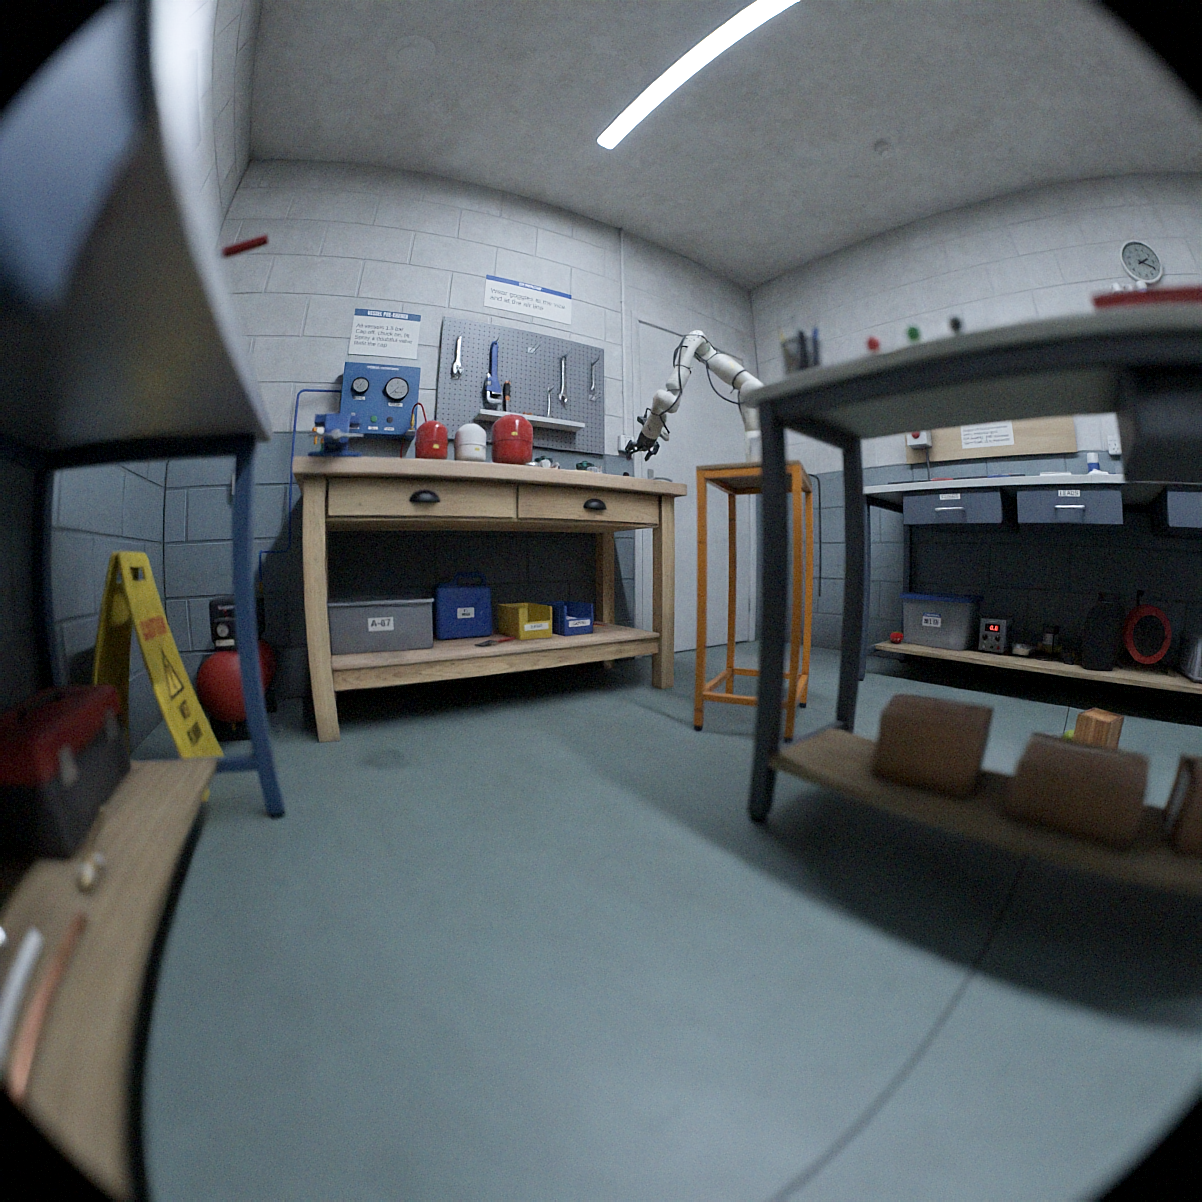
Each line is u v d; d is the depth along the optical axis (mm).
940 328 1907
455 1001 437
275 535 1615
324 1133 191
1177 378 245
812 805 944
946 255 1737
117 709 567
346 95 1013
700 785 1093
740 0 658
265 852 678
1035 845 421
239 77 578
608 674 2279
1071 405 540
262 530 1582
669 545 1962
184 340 345
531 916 628
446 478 1451
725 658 2612
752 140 1508
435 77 1055
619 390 2465
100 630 660
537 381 2175
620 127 1451
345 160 1447
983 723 593
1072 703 1282
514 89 1210
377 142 1386
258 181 1245
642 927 605
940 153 1204
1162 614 956
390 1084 287
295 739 1267
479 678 2157
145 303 249
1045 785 459
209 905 485
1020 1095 149
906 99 947
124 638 803
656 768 1203
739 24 765
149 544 1198
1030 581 1692
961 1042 270
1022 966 339
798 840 812
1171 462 317
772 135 1445
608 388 2426
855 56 805
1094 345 322
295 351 1561
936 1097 209
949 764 623
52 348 216
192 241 204
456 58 967
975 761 586
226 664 1107
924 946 458
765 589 875
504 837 861
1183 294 170
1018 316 1495
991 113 778
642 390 2551
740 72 1069
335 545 1764
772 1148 215
